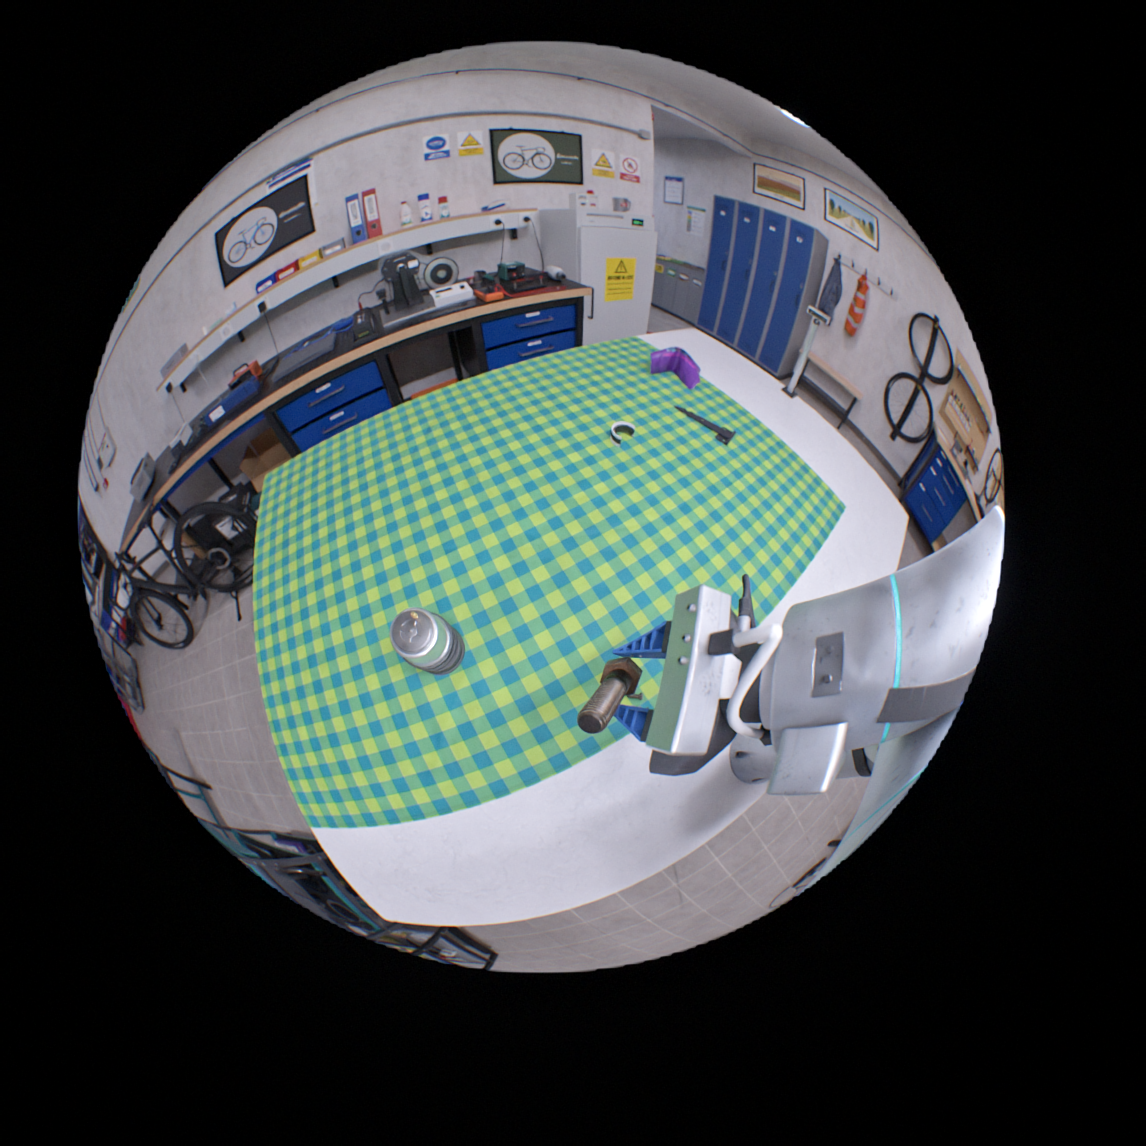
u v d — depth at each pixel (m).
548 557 0.573
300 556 0.584
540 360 1.013
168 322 0.477
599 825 0.288
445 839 0.268
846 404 2.003
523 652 0.471
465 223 1.129
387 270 1.027
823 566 0.509
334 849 0.196
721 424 0.791
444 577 0.555
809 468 0.685
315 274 0.940
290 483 0.730
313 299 1.186
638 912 0.339
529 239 1.543
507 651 0.472
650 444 0.742
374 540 0.606
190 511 0.839
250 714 0.865
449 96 0.419
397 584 0.546
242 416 0.855
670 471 0.687
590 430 0.777
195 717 0.670
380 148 0.628
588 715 0.188
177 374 0.677
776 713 0.098
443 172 0.956
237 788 0.488
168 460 0.808
